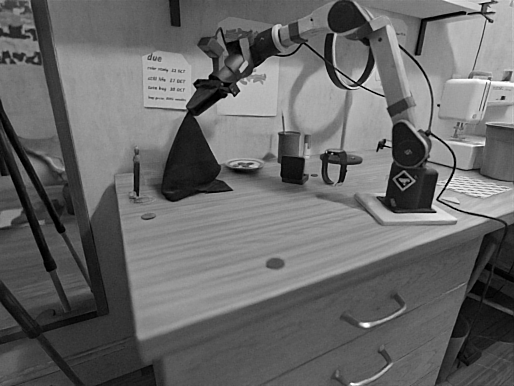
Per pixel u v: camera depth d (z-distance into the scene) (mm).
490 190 763
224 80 662
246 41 675
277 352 458
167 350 308
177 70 814
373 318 566
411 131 530
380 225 548
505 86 968
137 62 762
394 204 594
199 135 668
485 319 1337
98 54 716
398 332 638
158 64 786
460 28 1316
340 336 530
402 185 575
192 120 656
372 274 447
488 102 949
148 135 833
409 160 544
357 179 823
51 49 650
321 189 732
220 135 936
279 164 954
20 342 841
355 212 602
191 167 669
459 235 547
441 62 1327
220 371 410
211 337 332
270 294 358
